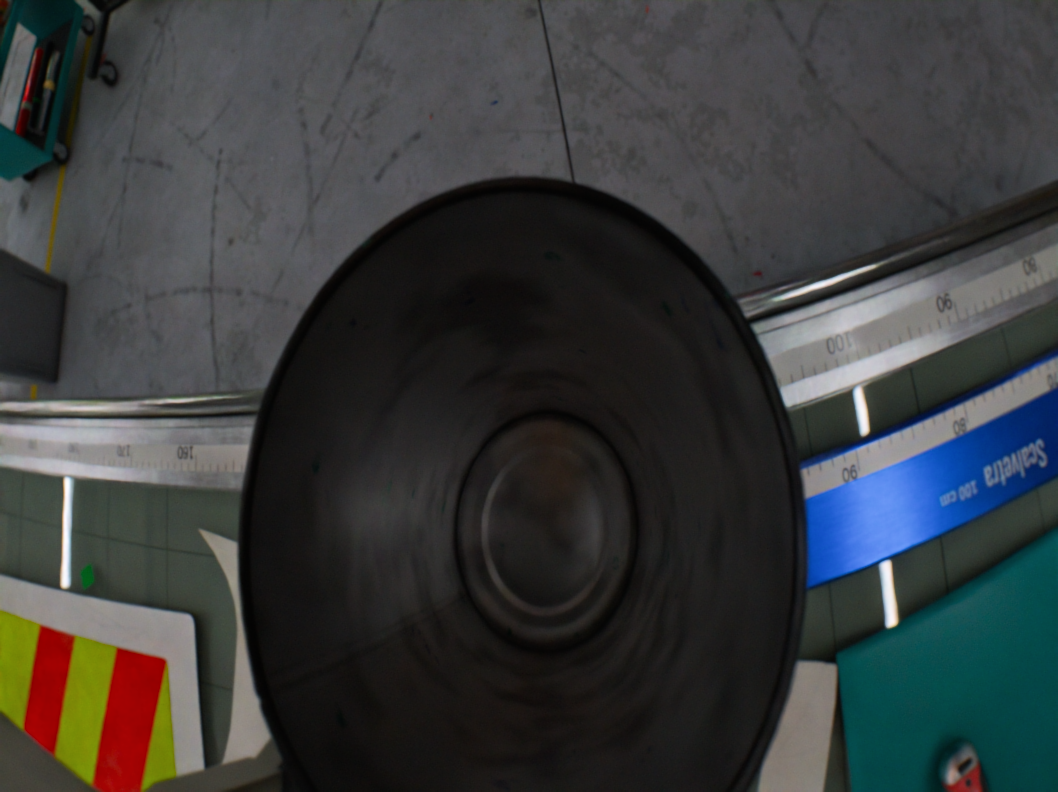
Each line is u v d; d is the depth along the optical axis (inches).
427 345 5.65
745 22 49.98
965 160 36.37
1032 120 33.69
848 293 15.12
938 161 37.66
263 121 69.30
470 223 4.23
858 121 42.29
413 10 66.03
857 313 11.61
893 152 39.97
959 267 10.56
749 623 2.66
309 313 3.92
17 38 112.37
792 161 44.09
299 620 3.62
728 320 2.98
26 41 109.17
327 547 4.48
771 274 42.05
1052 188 11.74
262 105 70.29
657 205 48.15
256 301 60.95
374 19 67.85
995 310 9.74
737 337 2.93
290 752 2.63
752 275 42.74
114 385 65.22
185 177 71.70
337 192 61.57
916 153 38.89
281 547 3.74
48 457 20.32
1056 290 8.91
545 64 57.16
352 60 66.97
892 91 41.48
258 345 59.02
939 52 40.13
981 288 10.09
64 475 19.74
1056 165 31.45
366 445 5.41
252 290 61.63
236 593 14.86
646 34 53.88
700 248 45.37
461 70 60.74
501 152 55.83
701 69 50.41
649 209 48.33
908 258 13.84
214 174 69.70
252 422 22.05
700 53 50.95
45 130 82.44
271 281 61.06
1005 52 36.61
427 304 5.05
